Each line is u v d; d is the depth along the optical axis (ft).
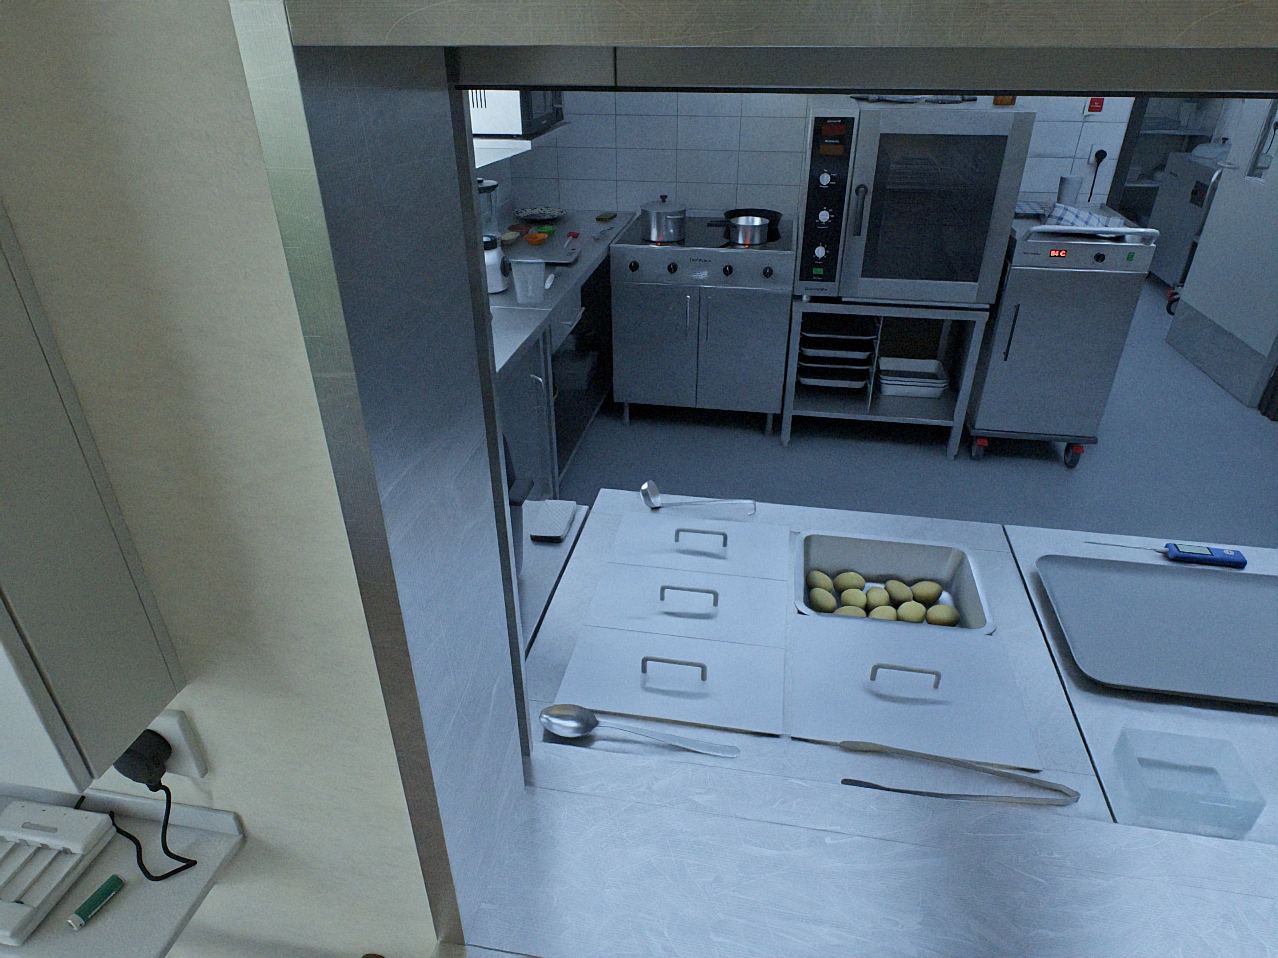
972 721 3.692
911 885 2.937
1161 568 4.649
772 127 12.397
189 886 2.501
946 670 3.980
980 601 4.467
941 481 11.521
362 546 1.939
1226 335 14.290
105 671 2.038
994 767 3.493
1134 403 13.802
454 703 2.447
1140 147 22.143
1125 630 4.243
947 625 4.676
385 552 1.936
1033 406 11.319
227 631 2.197
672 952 2.730
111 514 2.013
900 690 3.863
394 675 2.144
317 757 2.401
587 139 12.969
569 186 13.386
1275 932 2.782
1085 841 3.090
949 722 3.687
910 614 4.698
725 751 3.570
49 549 1.847
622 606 4.420
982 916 2.835
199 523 2.016
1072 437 11.429
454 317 2.193
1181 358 15.594
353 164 1.625
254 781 2.519
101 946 2.340
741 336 11.833
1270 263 13.224
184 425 1.871
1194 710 3.774
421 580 2.129
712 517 5.241
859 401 12.375
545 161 13.256
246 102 1.474
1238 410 13.543
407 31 1.354
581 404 12.278
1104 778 3.440
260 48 1.410
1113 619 4.321
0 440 1.706
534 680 3.961
